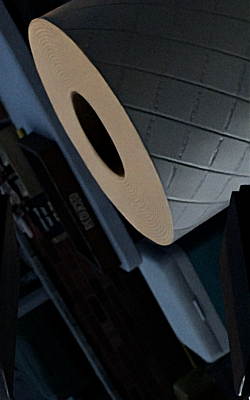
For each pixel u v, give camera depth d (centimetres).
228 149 28.4
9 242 16.4
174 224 29.3
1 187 215.4
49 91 35.4
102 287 534.8
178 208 28.7
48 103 163.2
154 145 27.0
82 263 527.4
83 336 532.1
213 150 28.1
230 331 17.0
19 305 863.7
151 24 27.6
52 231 205.9
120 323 543.2
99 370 539.7
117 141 29.3
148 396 558.8
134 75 26.9
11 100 189.7
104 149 34.0
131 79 26.8
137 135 26.8
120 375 548.8
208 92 27.4
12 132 207.9
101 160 33.8
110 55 27.1
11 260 16.7
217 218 213.5
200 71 27.3
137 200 31.9
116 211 171.8
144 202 31.1
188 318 209.9
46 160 166.7
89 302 533.1
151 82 26.9
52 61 31.7
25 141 180.8
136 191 31.2
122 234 172.9
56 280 522.8
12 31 158.5
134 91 26.8
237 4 28.0
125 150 29.0
